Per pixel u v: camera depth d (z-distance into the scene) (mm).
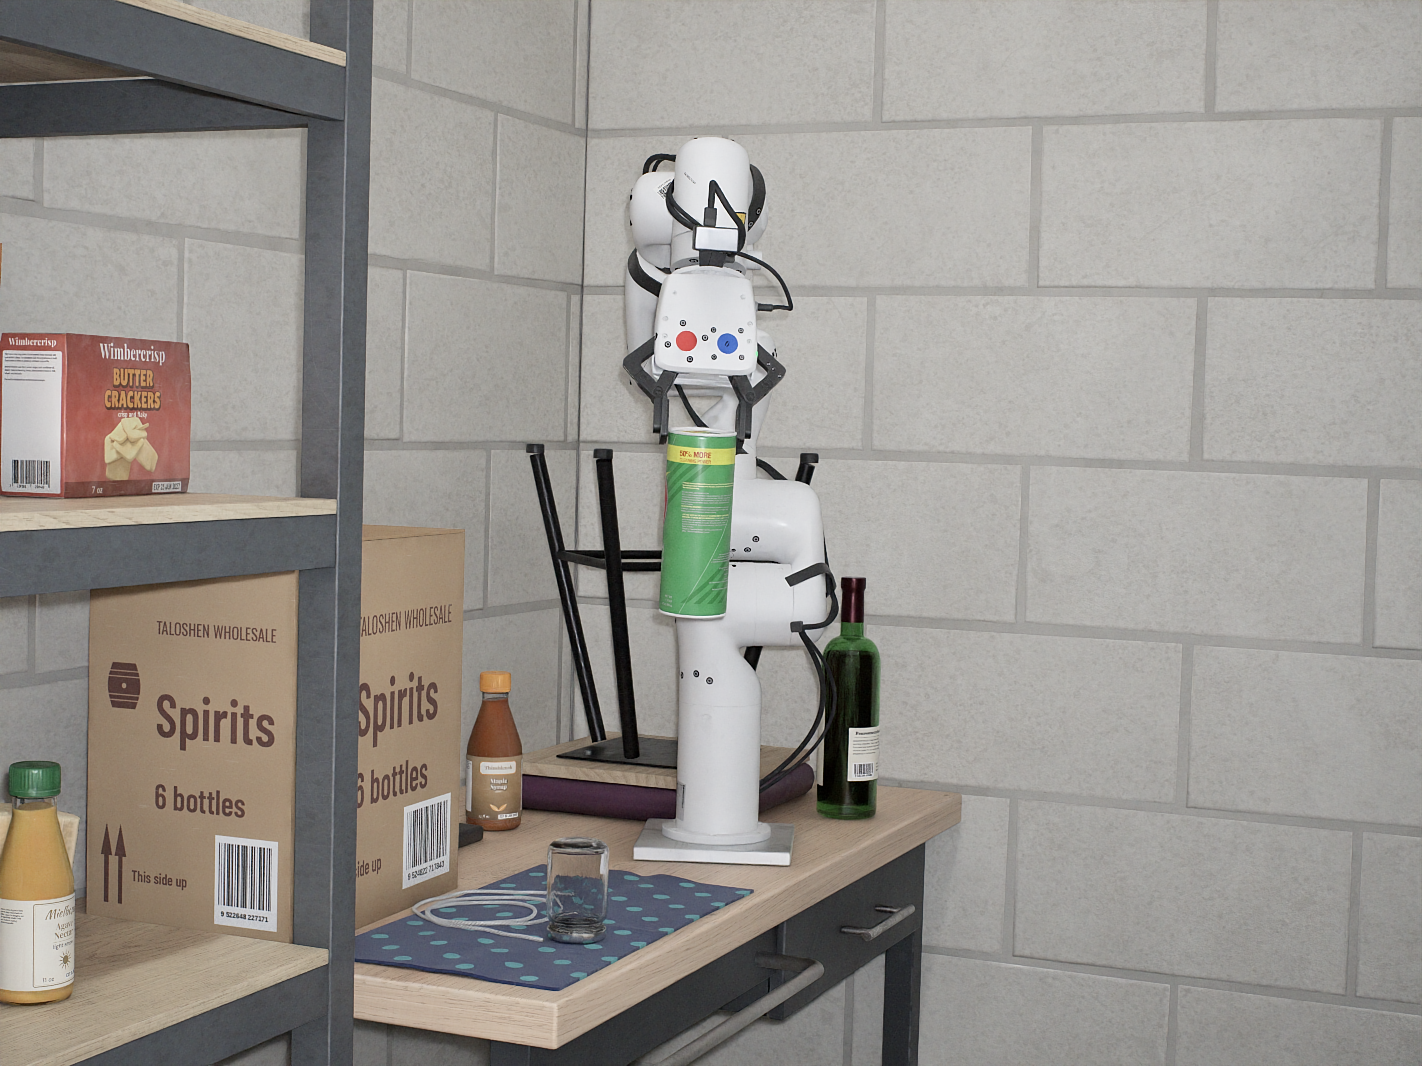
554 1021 1814
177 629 1969
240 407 2374
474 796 2555
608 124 3107
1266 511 2769
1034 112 2866
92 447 1658
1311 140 2729
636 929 2069
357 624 1791
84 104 1850
